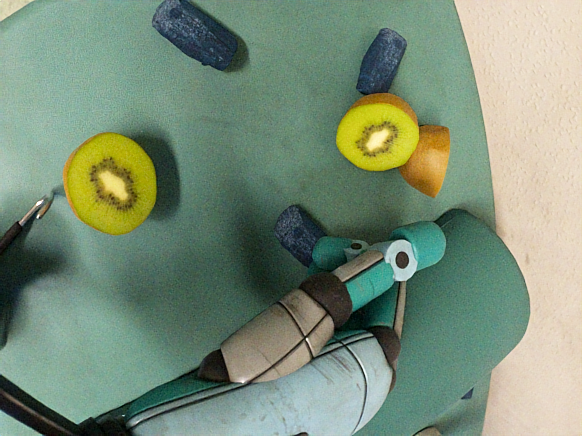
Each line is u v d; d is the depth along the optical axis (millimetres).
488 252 266
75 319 228
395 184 286
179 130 219
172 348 261
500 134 346
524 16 237
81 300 227
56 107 187
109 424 115
